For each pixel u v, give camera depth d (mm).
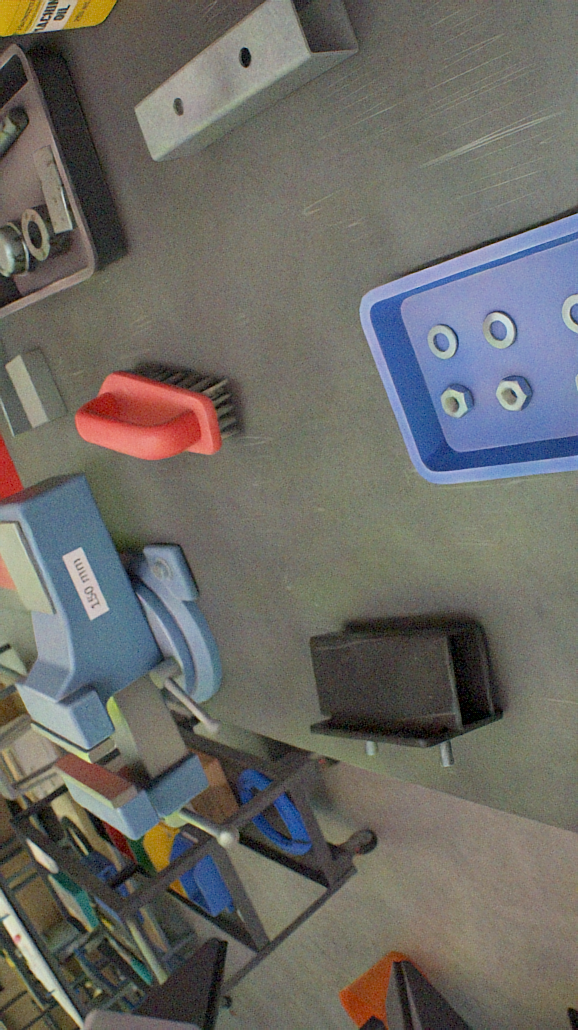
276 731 830
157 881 2167
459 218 420
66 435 891
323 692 635
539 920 2237
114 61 563
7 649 5120
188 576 808
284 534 666
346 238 483
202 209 566
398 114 418
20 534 766
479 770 613
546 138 365
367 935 3133
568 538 460
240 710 870
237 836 829
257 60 417
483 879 2355
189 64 455
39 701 822
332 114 448
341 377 539
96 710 777
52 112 595
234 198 537
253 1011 4944
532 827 2080
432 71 391
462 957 2658
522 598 506
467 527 515
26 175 714
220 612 805
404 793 2463
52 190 642
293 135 476
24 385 856
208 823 857
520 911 2287
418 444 483
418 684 547
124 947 2465
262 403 612
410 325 473
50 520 777
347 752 745
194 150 526
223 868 2306
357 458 562
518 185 387
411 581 577
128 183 614
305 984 3956
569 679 505
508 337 425
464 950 2627
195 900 2413
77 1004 4539
